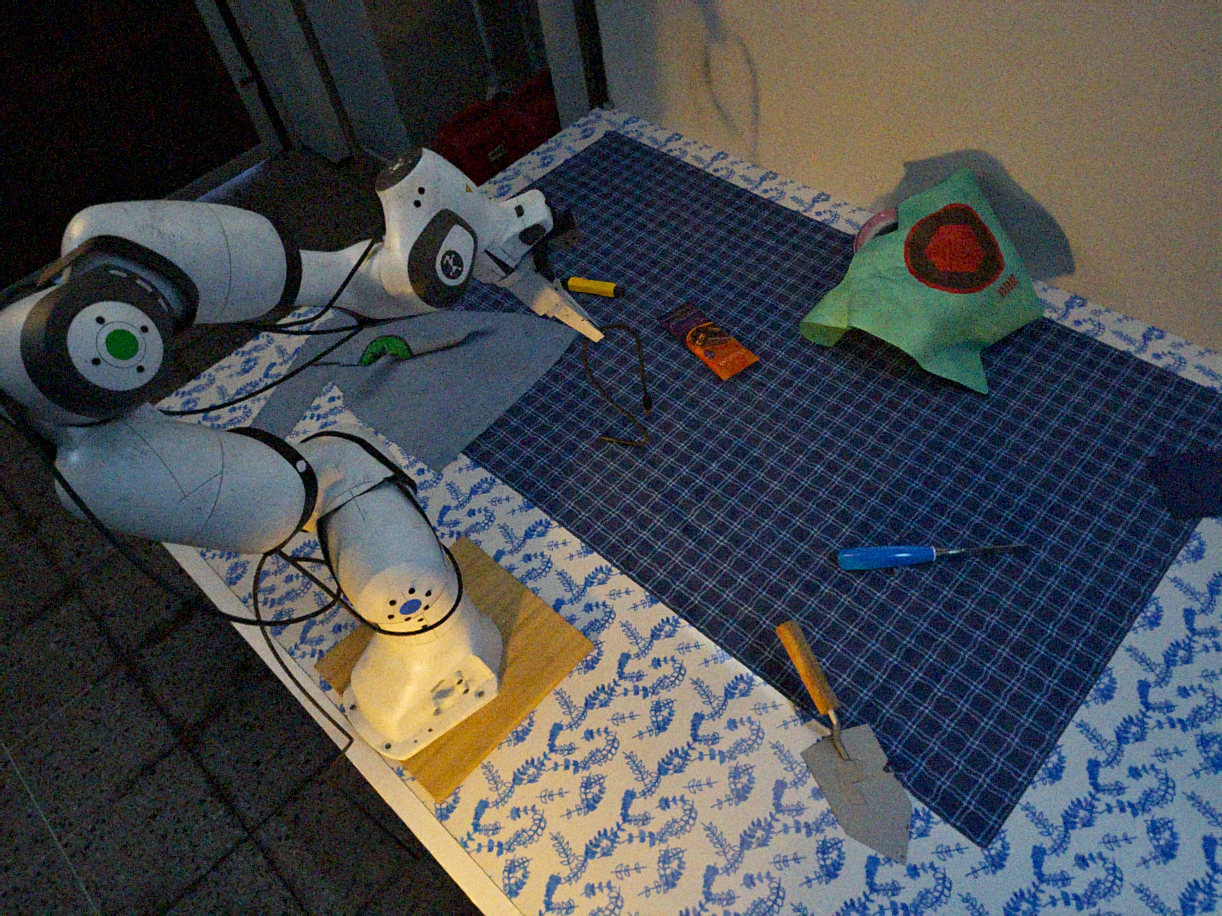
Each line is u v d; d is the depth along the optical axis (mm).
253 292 812
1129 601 1159
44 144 2870
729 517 1314
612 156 1932
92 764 1978
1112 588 1173
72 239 726
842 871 1001
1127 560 1195
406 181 967
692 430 1426
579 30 2214
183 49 3049
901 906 973
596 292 1645
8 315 680
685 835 1045
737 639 1191
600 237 1762
